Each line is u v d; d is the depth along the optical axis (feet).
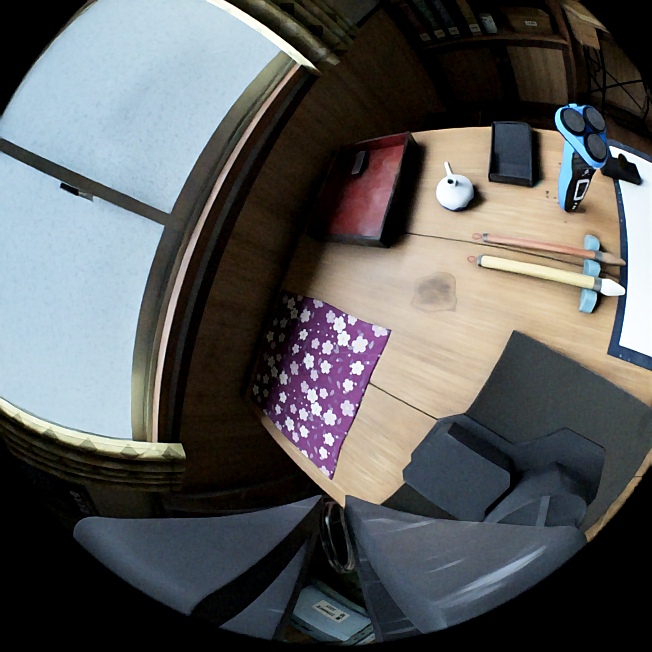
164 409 1.224
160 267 1.473
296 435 1.253
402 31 2.214
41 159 0.418
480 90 2.738
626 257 0.367
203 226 1.282
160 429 1.191
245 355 1.762
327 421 1.151
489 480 0.415
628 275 0.352
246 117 1.528
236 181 1.426
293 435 1.268
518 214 0.805
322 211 1.626
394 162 1.371
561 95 1.584
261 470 2.135
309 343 1.419
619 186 0.383
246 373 1.797
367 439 0.969
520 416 0.549
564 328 0.564
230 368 1.677
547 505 0.175
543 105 2.084
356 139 2.109
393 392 0.980
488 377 0.723
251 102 1.524
